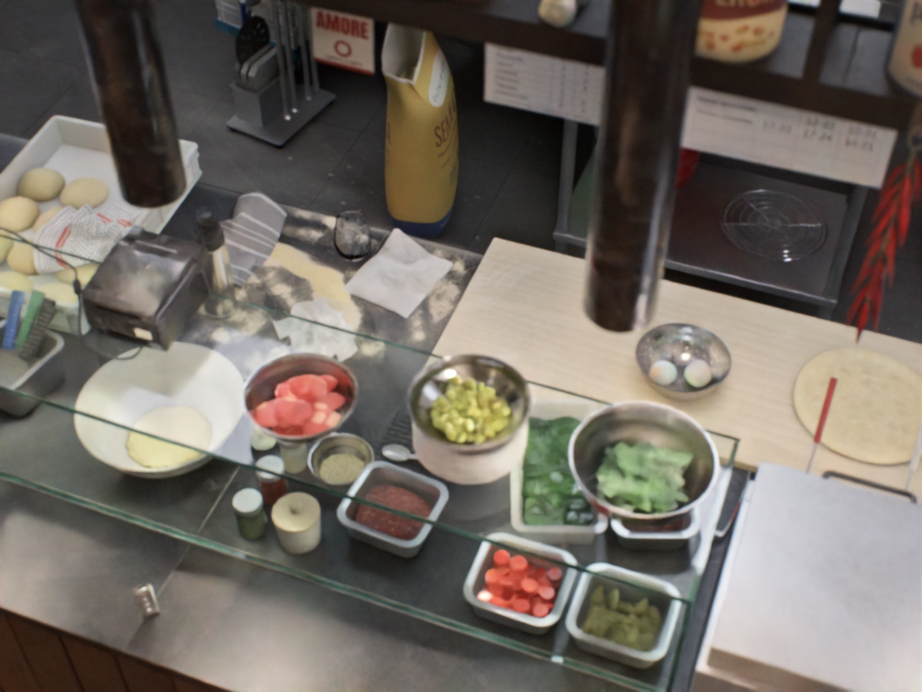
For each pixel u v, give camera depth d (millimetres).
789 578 1987
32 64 5096
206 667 2187
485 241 4349
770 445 2507
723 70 1573
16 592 2291
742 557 2014
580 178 4159
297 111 4819
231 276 2719
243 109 4734
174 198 1835
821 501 2091
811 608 1948
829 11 1471
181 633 2233
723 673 1940
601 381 2625
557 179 4584
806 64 1528
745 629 1923
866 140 1771
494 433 2050
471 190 4540
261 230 2937
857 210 3513
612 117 1433
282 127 4748
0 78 5028
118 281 2251
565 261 2881
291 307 2805
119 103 1697
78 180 3017
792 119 1792
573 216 4025
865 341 2706
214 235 2611
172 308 2256
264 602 2278
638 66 1365
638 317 1639
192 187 3096
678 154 1476
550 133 4776
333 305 2809
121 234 2926
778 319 2753
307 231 2983
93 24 1612
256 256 2917
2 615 2444
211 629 2239
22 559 2341
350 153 4689
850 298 4156
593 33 1632
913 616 1938
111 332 2304
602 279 1601
